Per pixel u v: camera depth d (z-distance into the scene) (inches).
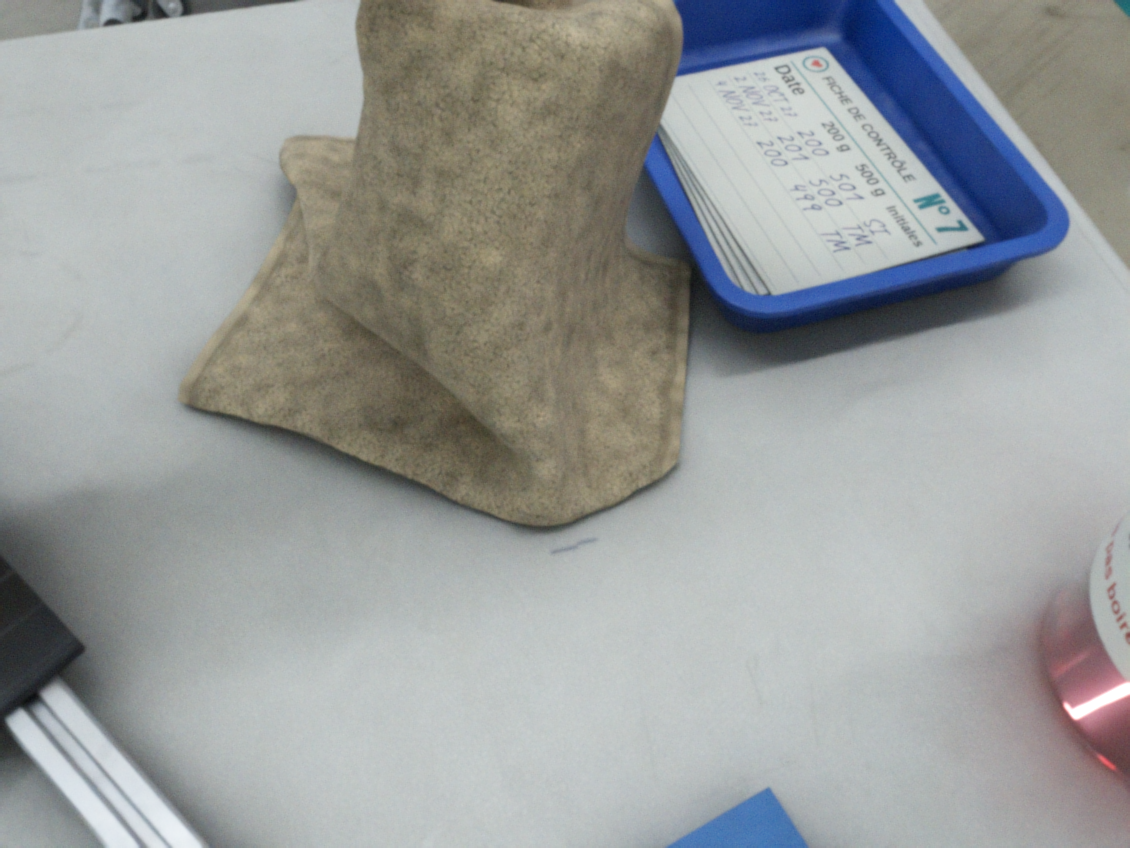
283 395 16.16
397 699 13.87
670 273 18.09
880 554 15.21
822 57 21.34
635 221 19.05
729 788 13.26
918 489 15.85
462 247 13.20
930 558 15.18
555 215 13.69
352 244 14.11
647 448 15.88
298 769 13.32
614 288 17.23
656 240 18.78
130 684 13.93
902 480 15.94
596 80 12.85
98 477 15.77
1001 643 14.44
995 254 16.79
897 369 17.17
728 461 16.09
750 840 12.21
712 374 17.06
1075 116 66.09
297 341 16.97
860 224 18.59
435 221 13.23
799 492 15.79
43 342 17.25
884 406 16.74
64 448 16.06
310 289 17.77
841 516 15.56
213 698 13.84
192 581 14.81
